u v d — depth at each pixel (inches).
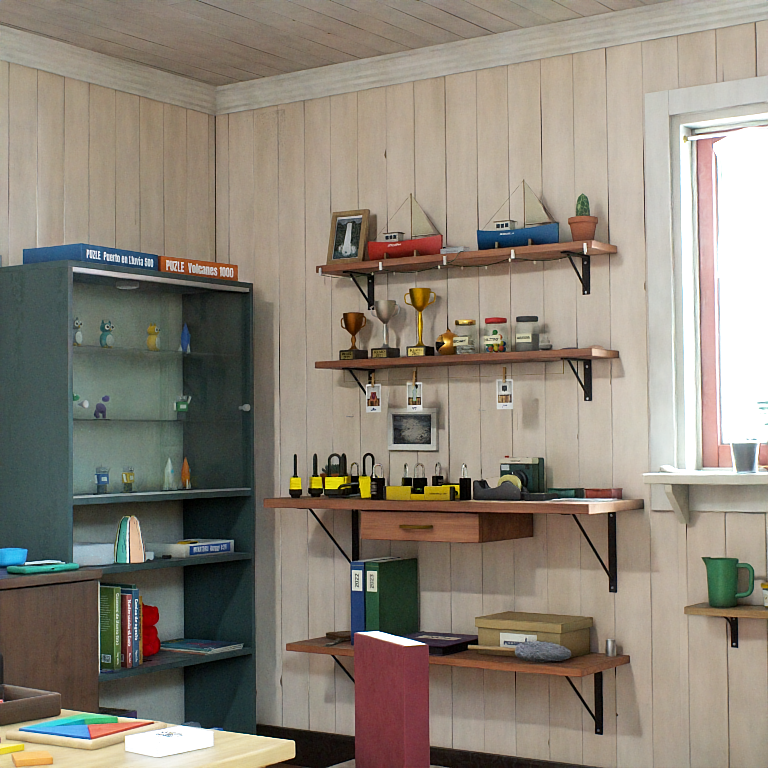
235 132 199.44
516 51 174.18
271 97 195.06
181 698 191.16
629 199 166.36
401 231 183.74
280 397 193.89
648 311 164.67
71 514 161.13
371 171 186.56
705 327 164.49
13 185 171.89
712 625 159.48
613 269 167.25
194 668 190.74
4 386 167.09
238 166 198.99
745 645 157.34
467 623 176.89
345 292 188.36
